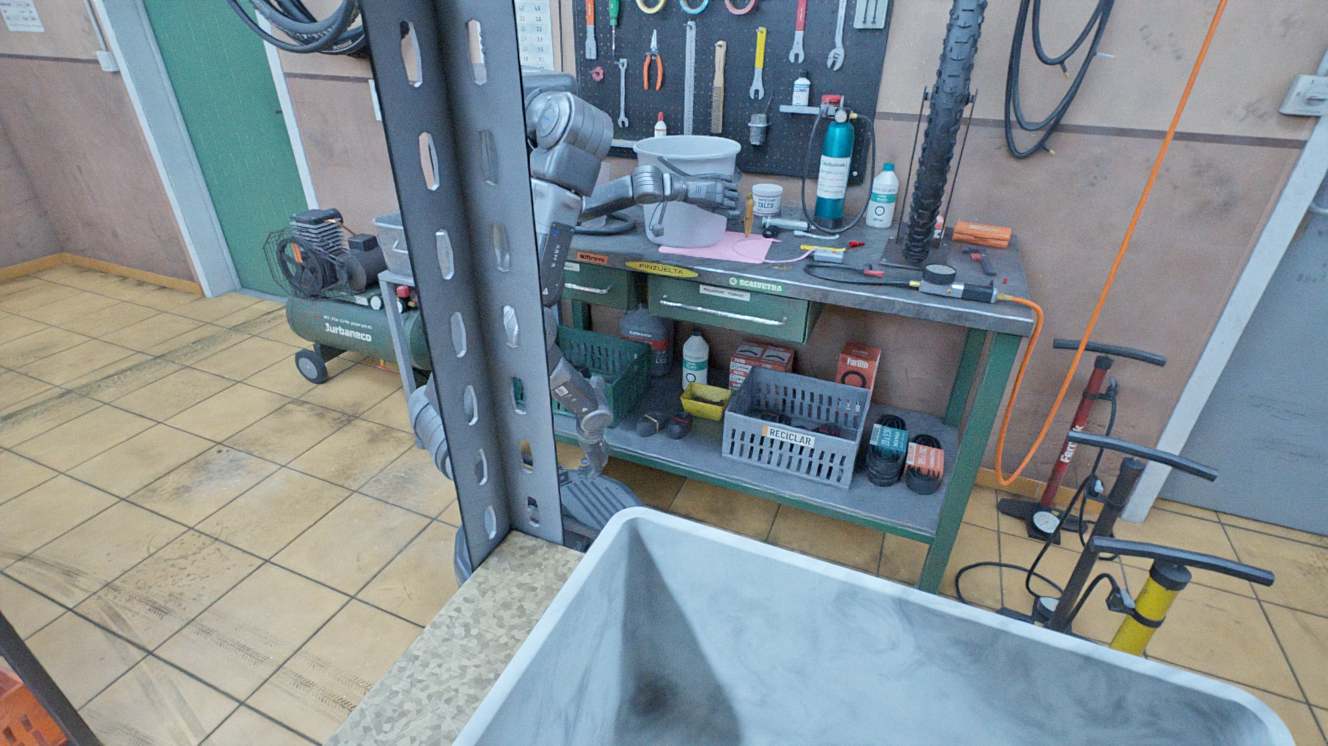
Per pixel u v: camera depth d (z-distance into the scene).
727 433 1.890
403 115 0.229
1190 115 1.567
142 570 1.868
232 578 1.846
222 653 1.635
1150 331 1.819
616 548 0.234
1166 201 1.665
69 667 1.596
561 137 0.968
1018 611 1.775
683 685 0.263
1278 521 2.066
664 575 0.246
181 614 1.736
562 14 2.062
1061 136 1.690
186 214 3.333
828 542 1.995
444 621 0.305
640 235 1.781
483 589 0.322
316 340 2.715
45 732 1.295
